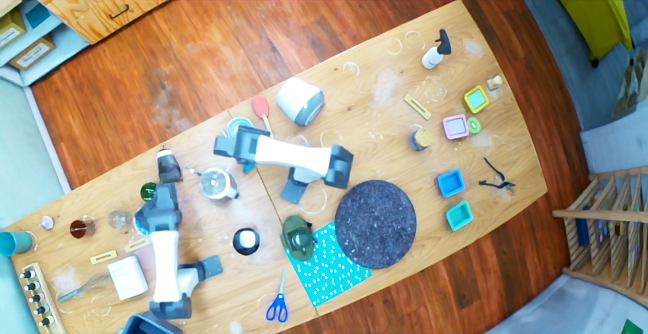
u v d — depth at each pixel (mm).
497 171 895
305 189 1205
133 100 2404
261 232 1281
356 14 1808
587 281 874
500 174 889
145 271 1458
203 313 1369
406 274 1067
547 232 1290
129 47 2405
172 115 2304
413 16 1651
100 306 1538
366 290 1128
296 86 1105
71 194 1581
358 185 1113
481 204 936
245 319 1305
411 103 1035
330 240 1181
